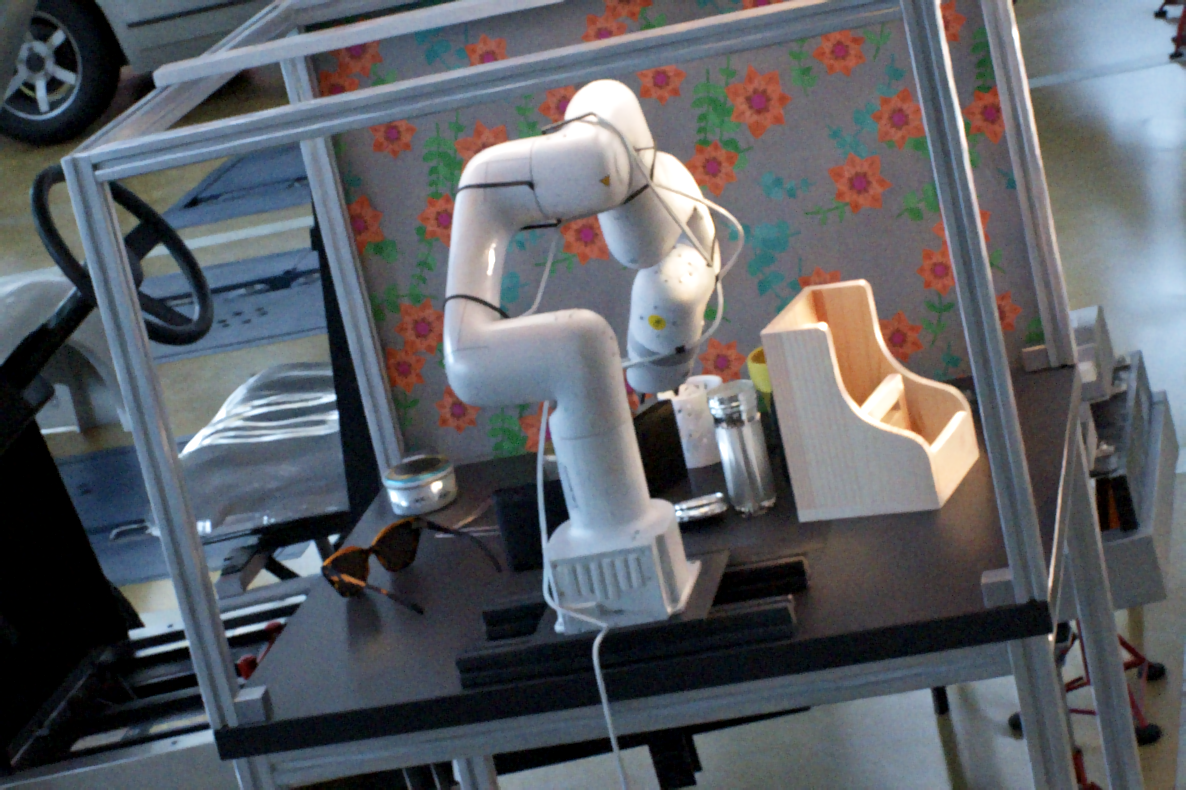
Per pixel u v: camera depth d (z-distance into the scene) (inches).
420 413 149.30
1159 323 255.26
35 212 173.85
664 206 123.74
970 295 112.32
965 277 112.11
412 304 147.75
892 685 117.70
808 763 188.64
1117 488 158.97
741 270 144.15
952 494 128.70
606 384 118.42
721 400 130.86
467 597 131.21
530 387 118.87
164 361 326.21
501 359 118.84
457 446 149.43
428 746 122.57
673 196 127.93
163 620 244.52
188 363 322.98
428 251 146.82
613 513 119.48
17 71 478.94
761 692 119.17
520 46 143.04
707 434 139.92
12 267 394.47
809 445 128.72
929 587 119.33
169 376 319.68
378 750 123.05
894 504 128.07
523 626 125.19
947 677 117.18
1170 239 278.16
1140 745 179.29
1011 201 140.74
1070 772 117.41
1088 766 178.38
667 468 138.18
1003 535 122.69
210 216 393.88
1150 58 350.08
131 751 175.93
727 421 131.13
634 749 197.31
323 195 146.01
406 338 148.31
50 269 386.89
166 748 174.55
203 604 121.83
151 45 470.41
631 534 119.40
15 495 195.55
